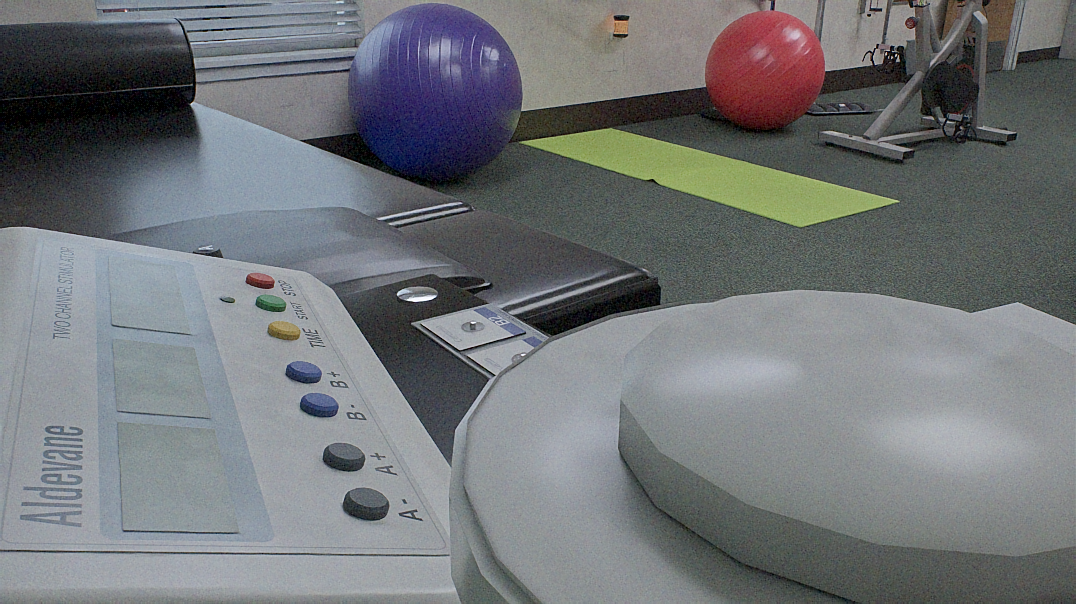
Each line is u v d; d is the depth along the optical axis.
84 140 1.447
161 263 0.452
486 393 0.153
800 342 0.144
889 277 2.839
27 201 1.123
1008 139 4.601
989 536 0.101
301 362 0.375
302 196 1.161
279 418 0.330
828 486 0.106
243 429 0.314
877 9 5.893
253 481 0.283
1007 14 6.961
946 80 4.441
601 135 4.727
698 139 4.687
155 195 1.155
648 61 4.980
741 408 0.124
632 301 0.921
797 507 0.106
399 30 3.469
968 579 0.101
